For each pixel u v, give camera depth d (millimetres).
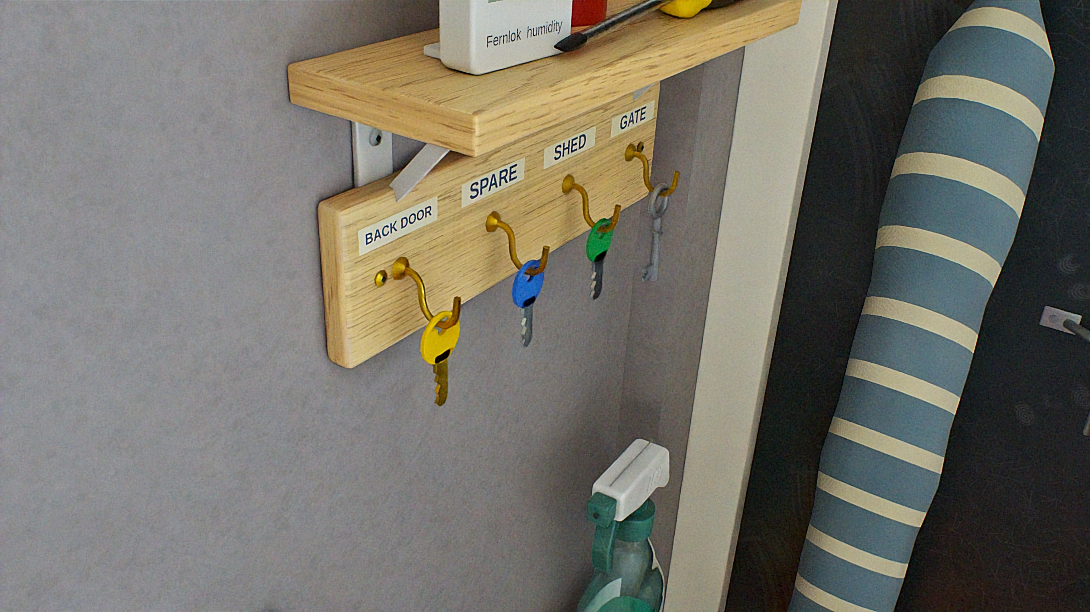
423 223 448
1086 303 609
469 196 472
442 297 480
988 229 554
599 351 693
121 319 347
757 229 698
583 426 710
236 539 434
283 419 436
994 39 523
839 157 665
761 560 838
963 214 550
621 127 580
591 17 453
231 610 446
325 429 463
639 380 735
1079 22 554
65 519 354
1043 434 655
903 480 630
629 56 407
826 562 680
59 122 305
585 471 739
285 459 445
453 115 332
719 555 836
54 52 297
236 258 383
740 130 677
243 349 402
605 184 586
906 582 762
